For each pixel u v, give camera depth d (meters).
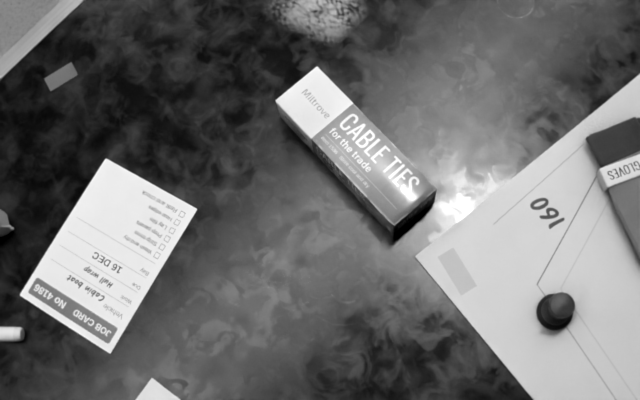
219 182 1.028
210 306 0.979
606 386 0.909
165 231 1.012
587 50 1.046
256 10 1.103
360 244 0.989
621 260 0.953
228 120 1.054
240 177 1.028
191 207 1.020
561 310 0.891
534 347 0.930
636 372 0.910
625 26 1.052
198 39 1.096
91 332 0.979
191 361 0.960
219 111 1.059
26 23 2.097
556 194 0.985
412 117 1.035
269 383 0.945
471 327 0.946
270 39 1.087
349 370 0.942
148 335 0.974
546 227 0.973
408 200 0.950
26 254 1.019
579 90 1.029
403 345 0.946
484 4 1.078
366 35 1.077
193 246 1.005
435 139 1.023
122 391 0.955
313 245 0.993
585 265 0.955
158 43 1.099
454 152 1.016
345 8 1.093
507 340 0.935
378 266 0.978
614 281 0.946
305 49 1.078
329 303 0.969
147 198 1.028
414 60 1.060
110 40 1.108
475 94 1.038
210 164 1.037
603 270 0.951
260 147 1.039
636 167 0.966
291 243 0.996
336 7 1.094
